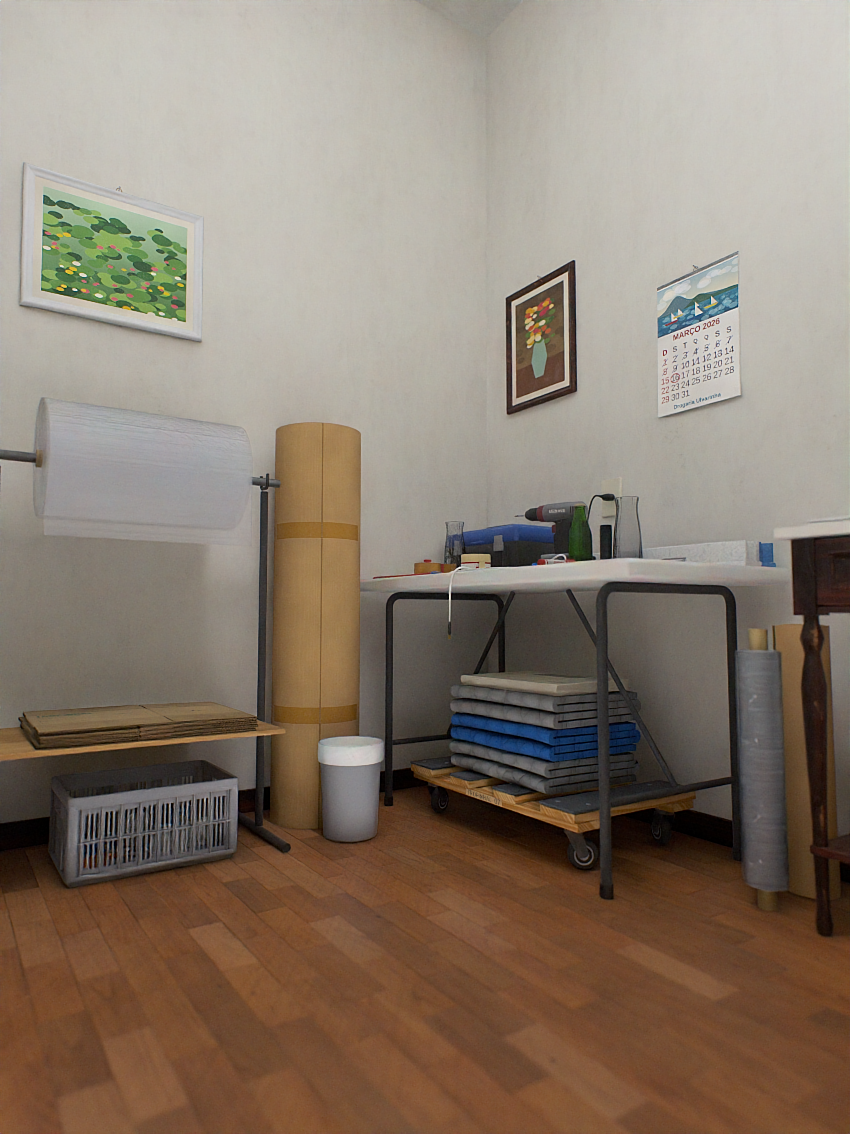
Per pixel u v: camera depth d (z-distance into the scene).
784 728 1.701
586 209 2.558
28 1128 0.917
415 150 2.856
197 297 2.341
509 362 2.849
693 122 2.206
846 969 1.323
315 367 2.570
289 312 2.528
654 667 2.244
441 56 2.950
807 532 1.470
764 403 1.979
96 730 1.713
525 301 2.790
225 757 2.324
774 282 1.970
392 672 2.452
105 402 2.188
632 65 2.413
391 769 2.428
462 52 3.010
